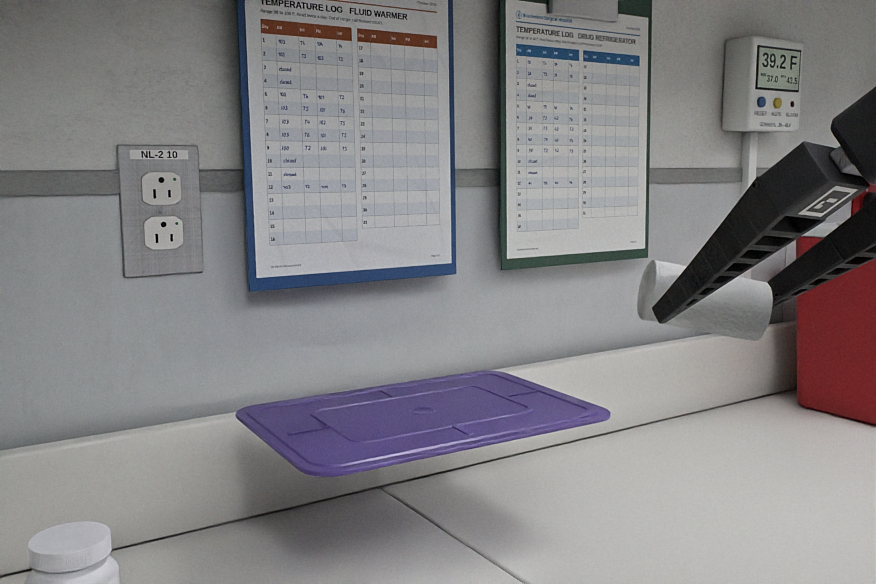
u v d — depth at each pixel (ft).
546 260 3.143
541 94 3.053
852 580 2.184
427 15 2.763
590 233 3.249
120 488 2.358
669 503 2.688
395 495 2.764
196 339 2.529
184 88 2.426
